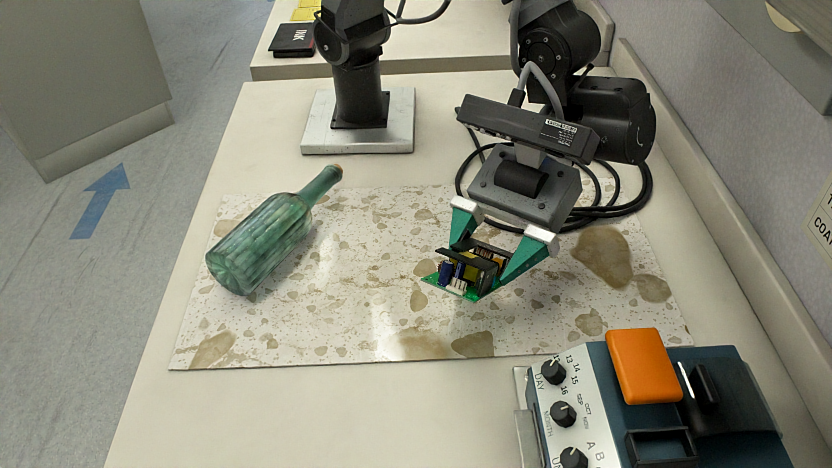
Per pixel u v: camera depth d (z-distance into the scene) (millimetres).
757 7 526
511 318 560
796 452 452
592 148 471
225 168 756
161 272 1864
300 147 765
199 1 3583
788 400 486
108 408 1502
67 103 2146
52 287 1827
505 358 530
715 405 385
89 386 1553
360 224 665
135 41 2222
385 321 562
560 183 516
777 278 523
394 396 504
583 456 385
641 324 549
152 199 2141
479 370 521
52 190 2203
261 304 581
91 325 1709
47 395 1533
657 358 398
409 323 559
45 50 2000
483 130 508
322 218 674
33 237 2006
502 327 552
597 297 575
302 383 516
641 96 497
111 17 2112
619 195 689
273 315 571
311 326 559
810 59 458
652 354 400
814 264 487
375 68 748
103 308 1757
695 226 650
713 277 593
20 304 1776
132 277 1850
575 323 553
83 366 1601
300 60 975
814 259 487
